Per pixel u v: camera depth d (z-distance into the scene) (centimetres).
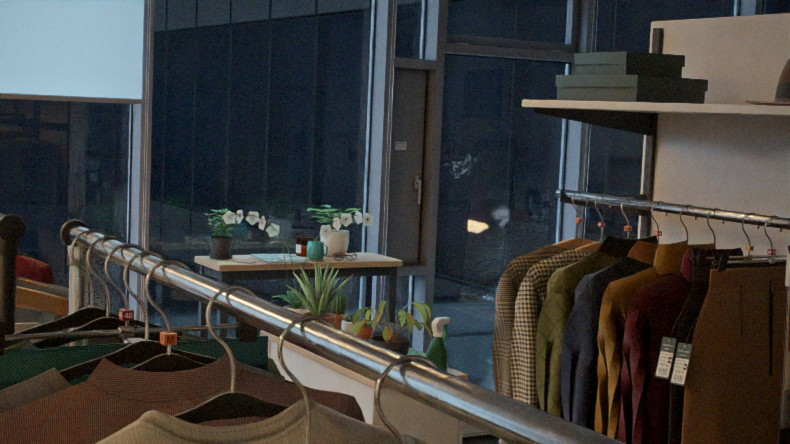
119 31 581.7
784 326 247.7
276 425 111.7
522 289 310.8
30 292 194.1
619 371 288.0
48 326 149.2
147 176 599.0
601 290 289.7
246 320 104.6
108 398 121.8
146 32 591.3
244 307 104.6
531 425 68.1
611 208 341.7
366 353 85.5
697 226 331.4
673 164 339.5
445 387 76.2
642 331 274.7
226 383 128.0
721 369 262.6
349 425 115.4
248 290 110.2
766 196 309.6
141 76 589.2
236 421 127.9
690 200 333.7
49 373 127.8
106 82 581.2
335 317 497.8
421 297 688.7
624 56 302.7
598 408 287.1
